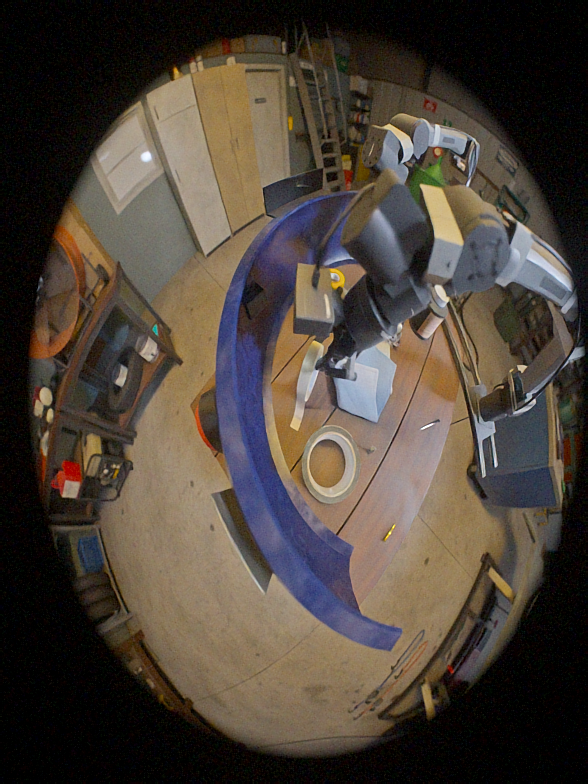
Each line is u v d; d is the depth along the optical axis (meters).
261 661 0.567
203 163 0.974
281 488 0.294
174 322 1.488
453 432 1.079
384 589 0.764
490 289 1.836
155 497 0.938
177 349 1.368
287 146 1.757
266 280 0.348
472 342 1.354
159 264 1.516
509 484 0.496
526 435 0.427
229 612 0.708
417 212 0.073
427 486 0.292
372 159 0.169
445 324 0.408
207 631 0.615
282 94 0.978
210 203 1.371
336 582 0.193
